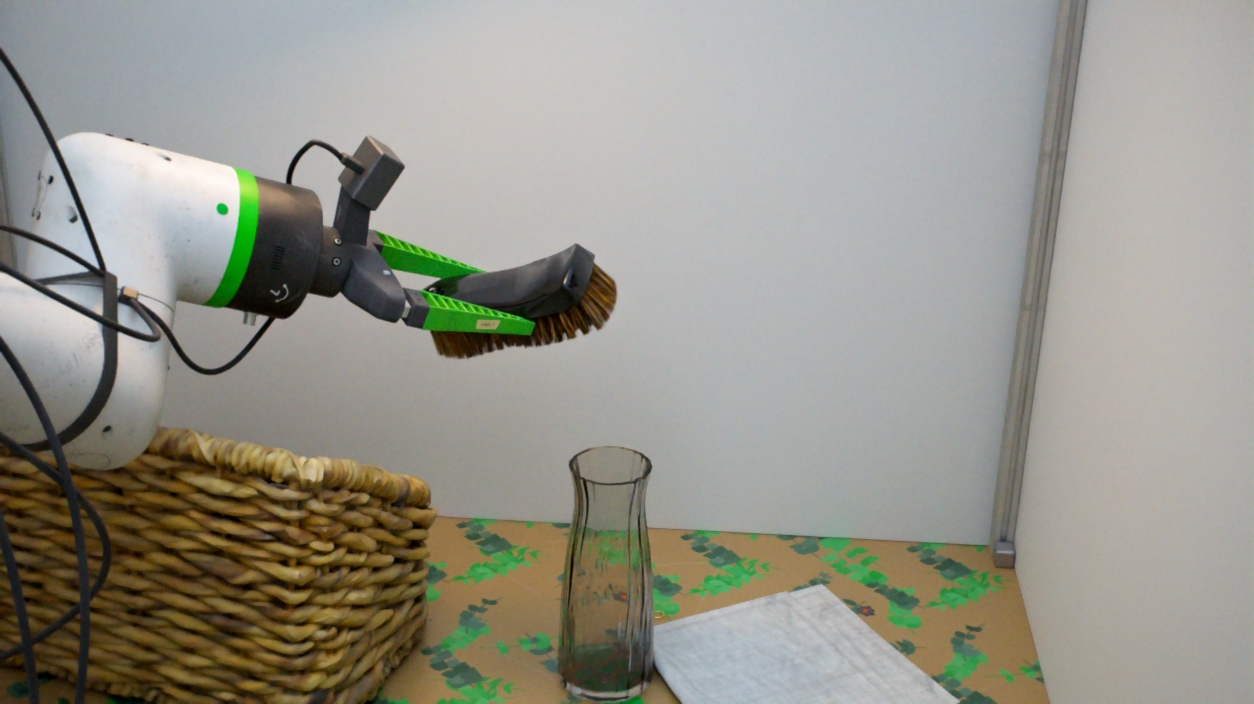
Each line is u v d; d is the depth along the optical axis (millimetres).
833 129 1602
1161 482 1205
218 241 1290
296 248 1321
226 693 1449
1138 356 1286
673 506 1769
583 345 1702
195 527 1395
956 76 1576
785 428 1727
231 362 1350
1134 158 1328
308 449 1764
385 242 1470
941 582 1705
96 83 1621
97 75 1618
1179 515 1157
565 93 1602
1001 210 1625
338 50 1597
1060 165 1584
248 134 1633
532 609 1642
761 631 1613
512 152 1627
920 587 1696
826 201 1630
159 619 1452
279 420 1753
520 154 1627
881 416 1716
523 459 1756
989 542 1762
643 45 1580
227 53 1603
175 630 1447
